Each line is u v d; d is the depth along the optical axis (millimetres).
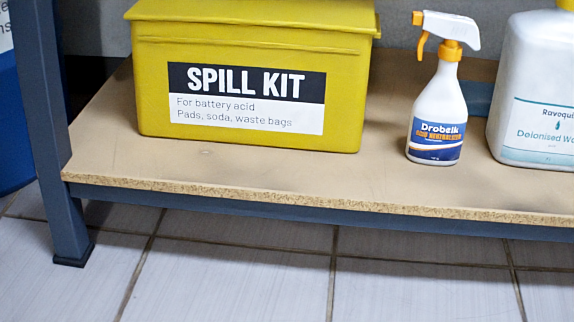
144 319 833
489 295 897
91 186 839
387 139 926
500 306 876
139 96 866
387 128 956
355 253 977
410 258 969
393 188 815
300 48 798
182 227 1015
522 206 788
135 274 914
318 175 835
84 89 1427
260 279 917
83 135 903
